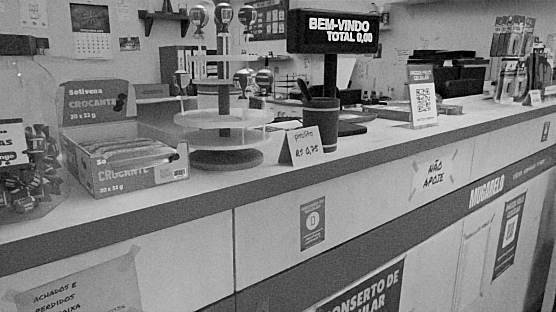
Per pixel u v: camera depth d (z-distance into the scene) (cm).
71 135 57.0
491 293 129.9
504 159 112.9
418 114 82.8
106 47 240.3
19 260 33.3
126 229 39.1
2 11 203.7
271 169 53.8
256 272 55.2
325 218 63.1
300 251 60.6
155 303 45.4
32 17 212.8
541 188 145.0
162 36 263.0
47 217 37.7
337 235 66.2
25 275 35.6
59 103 55.0
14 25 208.3
